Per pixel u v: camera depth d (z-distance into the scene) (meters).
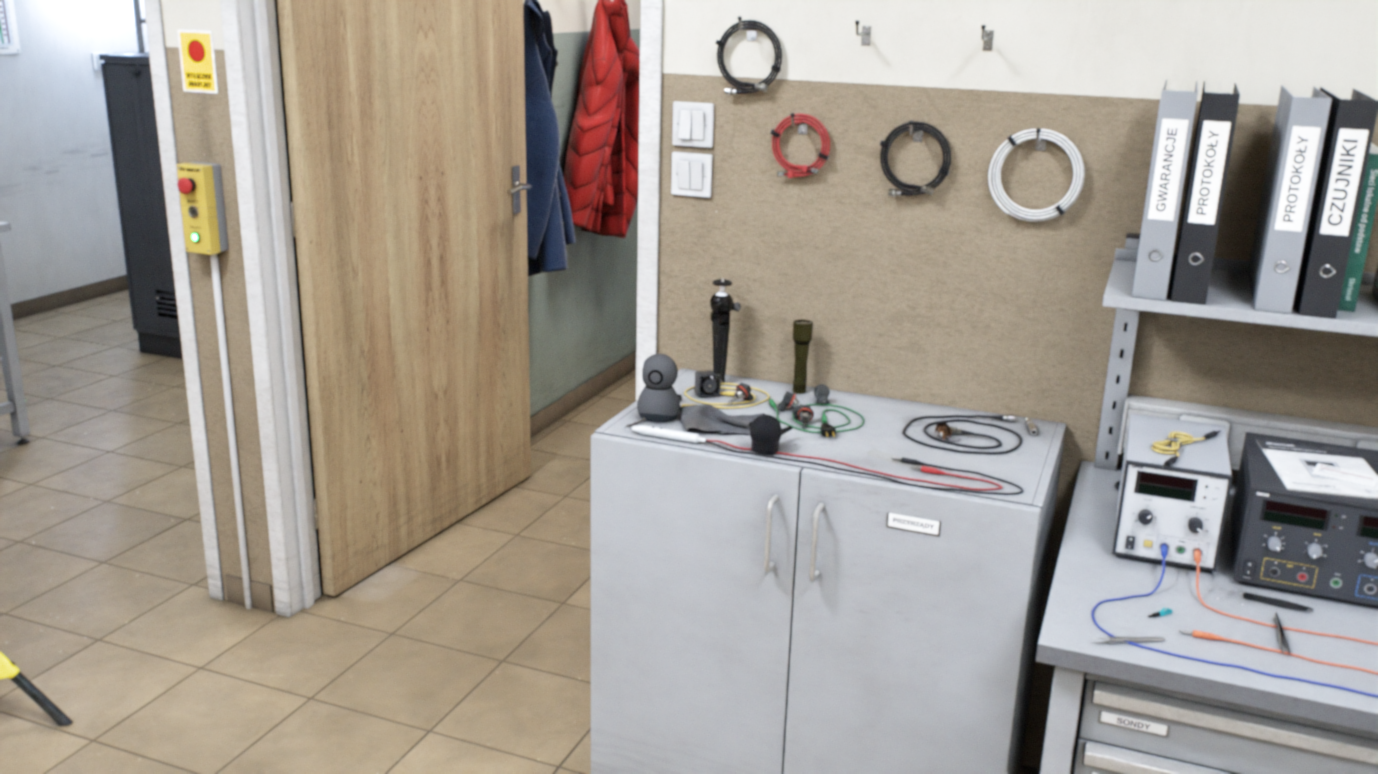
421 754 2.663
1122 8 2.070
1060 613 1.736
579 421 4.725
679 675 2.261
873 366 2.421
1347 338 2.087
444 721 2.784
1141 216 2.154
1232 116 1.760
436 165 3.421
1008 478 2.034
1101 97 2.123
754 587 2.146
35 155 5.887
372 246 3.228
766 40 2.314
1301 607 1.754
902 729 2.117
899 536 2.014
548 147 3.988
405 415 3.475
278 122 2.911
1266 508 1.784
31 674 2.926
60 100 5.976
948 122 2.232
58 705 2.806
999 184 2.207
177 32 2.822
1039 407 2.320
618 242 5.050
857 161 2.315
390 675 2.962
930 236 2.304
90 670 2.950
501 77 3.639
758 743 2.239
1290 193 1.760
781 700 2.193
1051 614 1.733
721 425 2.227
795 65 2.307
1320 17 1.967
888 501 2.003
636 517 2.197
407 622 3.214
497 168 3.695
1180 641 1.669
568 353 4.753
